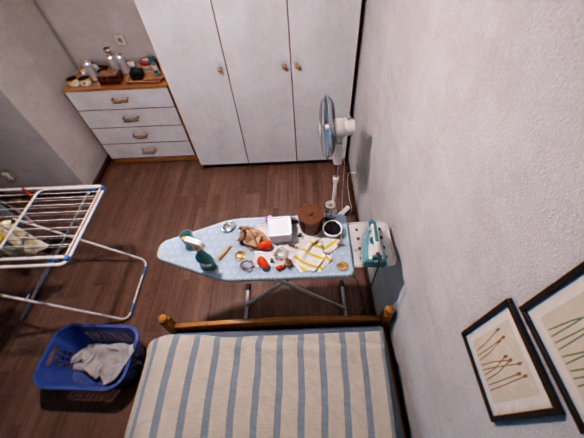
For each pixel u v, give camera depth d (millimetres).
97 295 2342
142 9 1993
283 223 1529
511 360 699
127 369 1784
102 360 2023
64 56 2721
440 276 1065
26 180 2832
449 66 939
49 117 2529
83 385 1865
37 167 2708
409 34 1262
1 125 2357
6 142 2485
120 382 1746
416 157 1241
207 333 1709
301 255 1468
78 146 2840
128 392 1931
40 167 2709
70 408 1889
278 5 1996
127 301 2303
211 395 1433
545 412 595
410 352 1422
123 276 2433
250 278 1426
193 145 2889
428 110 1106
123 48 2742
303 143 2908
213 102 2538
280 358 1521
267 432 1339
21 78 2292
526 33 619
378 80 1786
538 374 609
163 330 2161
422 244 1217
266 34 2133
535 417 634
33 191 2952
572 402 539
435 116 1051
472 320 869
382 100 1717
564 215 547
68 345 1995
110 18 2551
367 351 1527
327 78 2401
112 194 2986
